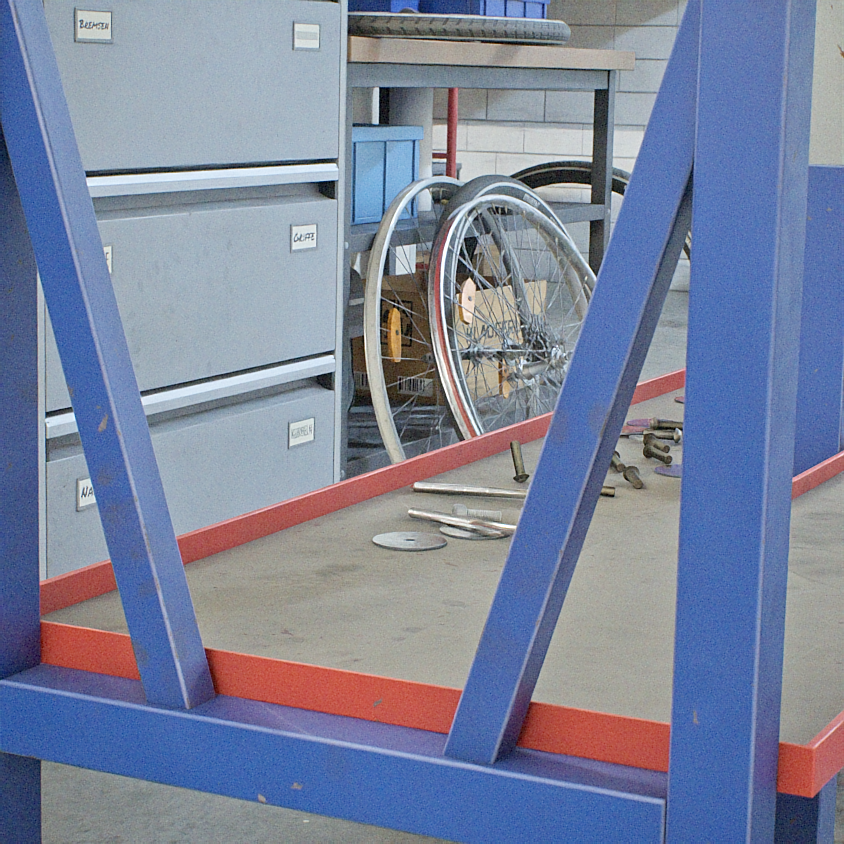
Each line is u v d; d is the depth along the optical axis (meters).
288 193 3.239
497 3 4.197
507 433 1.357
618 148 8.164
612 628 0.924
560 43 3.678
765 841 0.719
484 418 3.694
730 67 0.670
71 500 2.753
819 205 1.315
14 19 0.797
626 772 0.742
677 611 0.703
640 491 1.232
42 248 0.805
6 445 0.829
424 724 0.787
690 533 0.697
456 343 3.595
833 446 1.332
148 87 2.824
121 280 2.809
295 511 1.118
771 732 0.714
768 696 0.707
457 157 8.475
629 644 0.899
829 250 1.316
